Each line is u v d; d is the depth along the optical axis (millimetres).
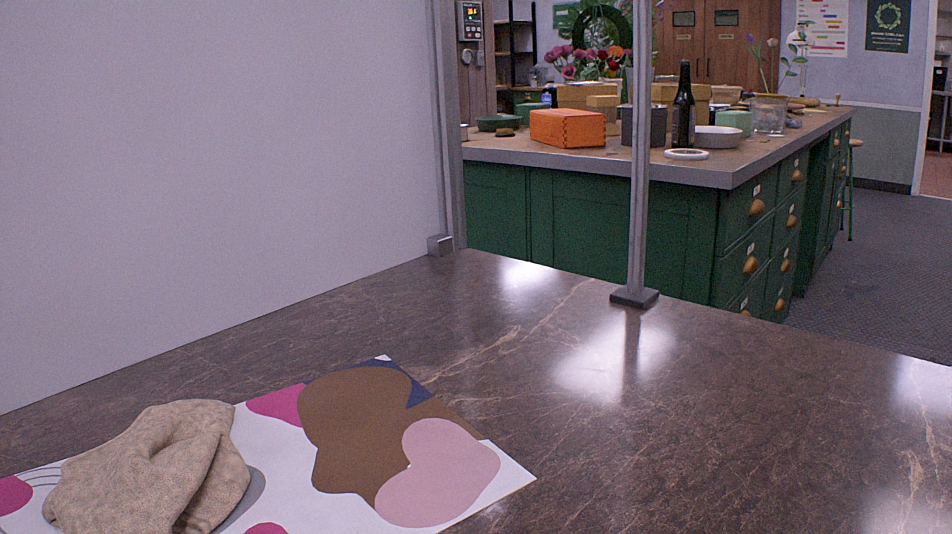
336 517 466
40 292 627
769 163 1379
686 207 1268
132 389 674
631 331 776
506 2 6927
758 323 772
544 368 696
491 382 672
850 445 502
